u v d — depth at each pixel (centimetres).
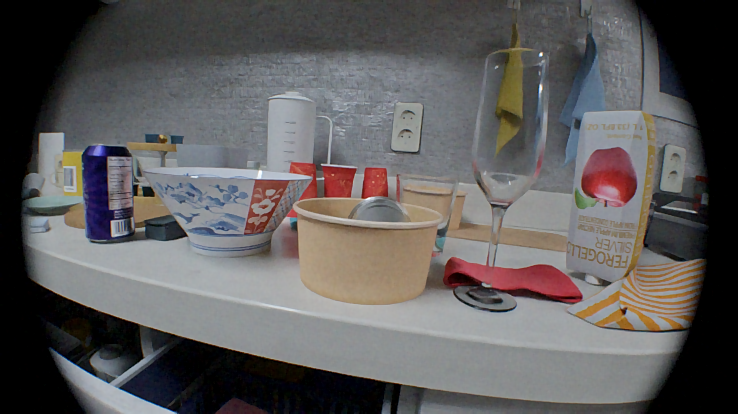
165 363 32.2
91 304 27.3
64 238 32.9
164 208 52.4
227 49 81.5
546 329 22.6
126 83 88.8
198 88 84.7
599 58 66.2
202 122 86.1
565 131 70.5
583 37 66.1
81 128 94.9
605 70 66.4
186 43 83.3
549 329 22.6
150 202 59.8
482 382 21.5
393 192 73.9
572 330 22.5
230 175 44.6
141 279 25.5
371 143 79.0
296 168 57.2
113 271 26.2
